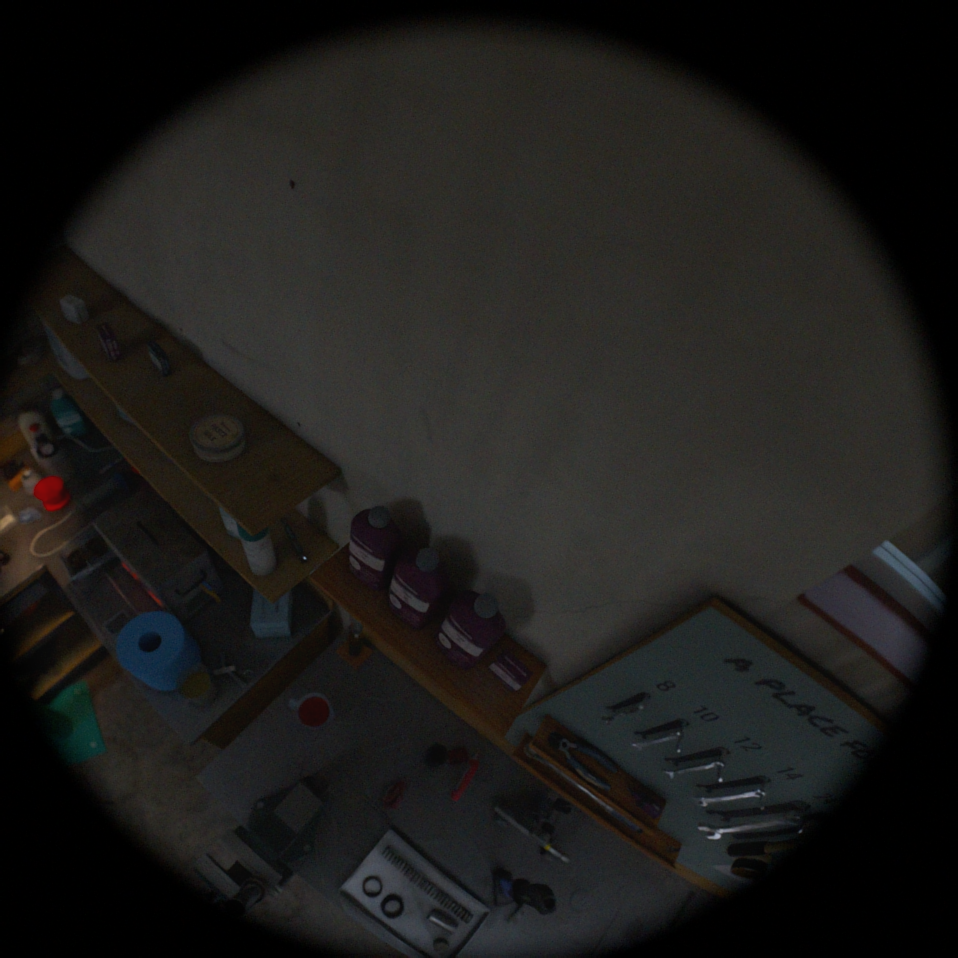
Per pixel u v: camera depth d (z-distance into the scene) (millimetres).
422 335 579
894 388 308
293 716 1216
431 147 419
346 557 933
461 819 1151
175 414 896
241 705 1294
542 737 912
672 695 652
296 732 1191
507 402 561
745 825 695
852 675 477
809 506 408
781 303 330
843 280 292
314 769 1143
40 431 1455
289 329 743
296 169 530
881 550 505
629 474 517
